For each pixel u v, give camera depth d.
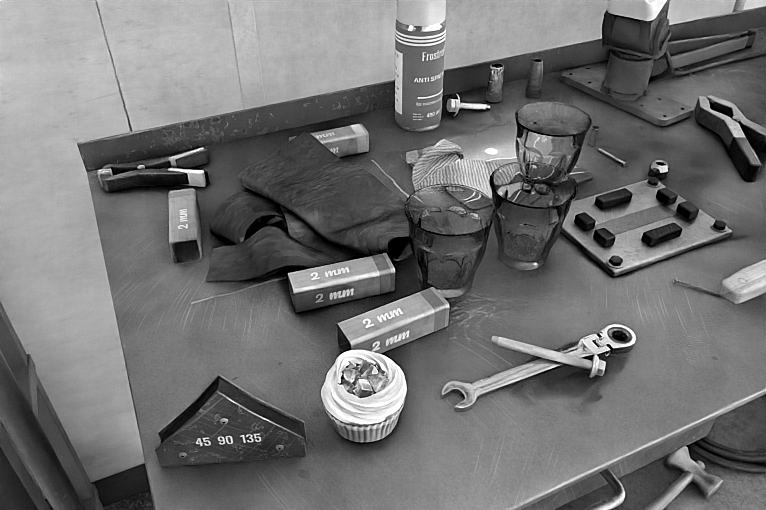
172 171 0.795
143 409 0.534
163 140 0.854
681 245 0.688
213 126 0.873
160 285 0.657
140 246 0.709
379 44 1.061
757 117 0.937
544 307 0.626
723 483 1.199
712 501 1.171
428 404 0.535
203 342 0.593
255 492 0.474
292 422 0.489
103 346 1.166
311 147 0.820
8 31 0.828
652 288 0.646
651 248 0.684
